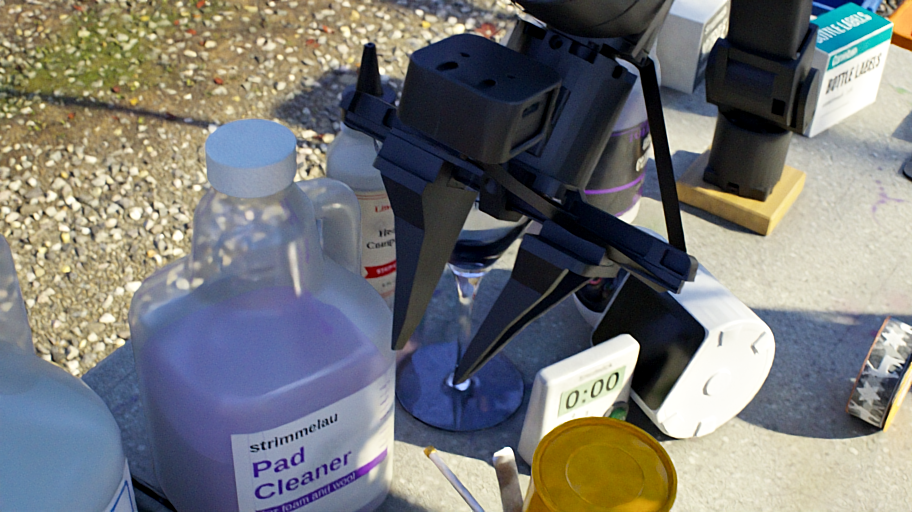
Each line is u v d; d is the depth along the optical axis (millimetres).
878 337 731
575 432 555
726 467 728
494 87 420
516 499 621
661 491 535
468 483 707
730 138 909
